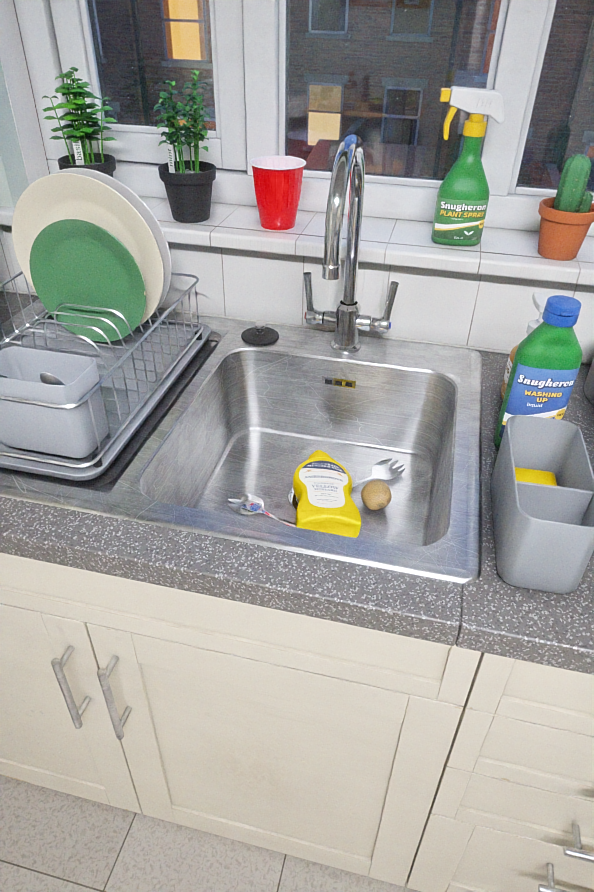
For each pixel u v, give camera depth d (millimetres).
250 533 714
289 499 1006
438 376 1023
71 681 935
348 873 1240
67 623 841
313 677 780
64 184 930
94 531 717
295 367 1080
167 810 1139
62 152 1205
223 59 1060
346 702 796
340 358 1055
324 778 940
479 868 995
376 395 1072
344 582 663
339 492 944
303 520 894
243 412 1140
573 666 619
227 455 1099
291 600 661
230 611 749
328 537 713
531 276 971
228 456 1096
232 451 1108
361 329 1054
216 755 979
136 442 863
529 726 735
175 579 687
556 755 766
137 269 951
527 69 956
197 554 692
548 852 901
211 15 1035
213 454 1053
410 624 639
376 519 975
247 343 1092
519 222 1087
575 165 907
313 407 1114
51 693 986
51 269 998
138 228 945
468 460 835
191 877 1229
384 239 1042
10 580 822
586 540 604
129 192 943
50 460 790
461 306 1058
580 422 917
